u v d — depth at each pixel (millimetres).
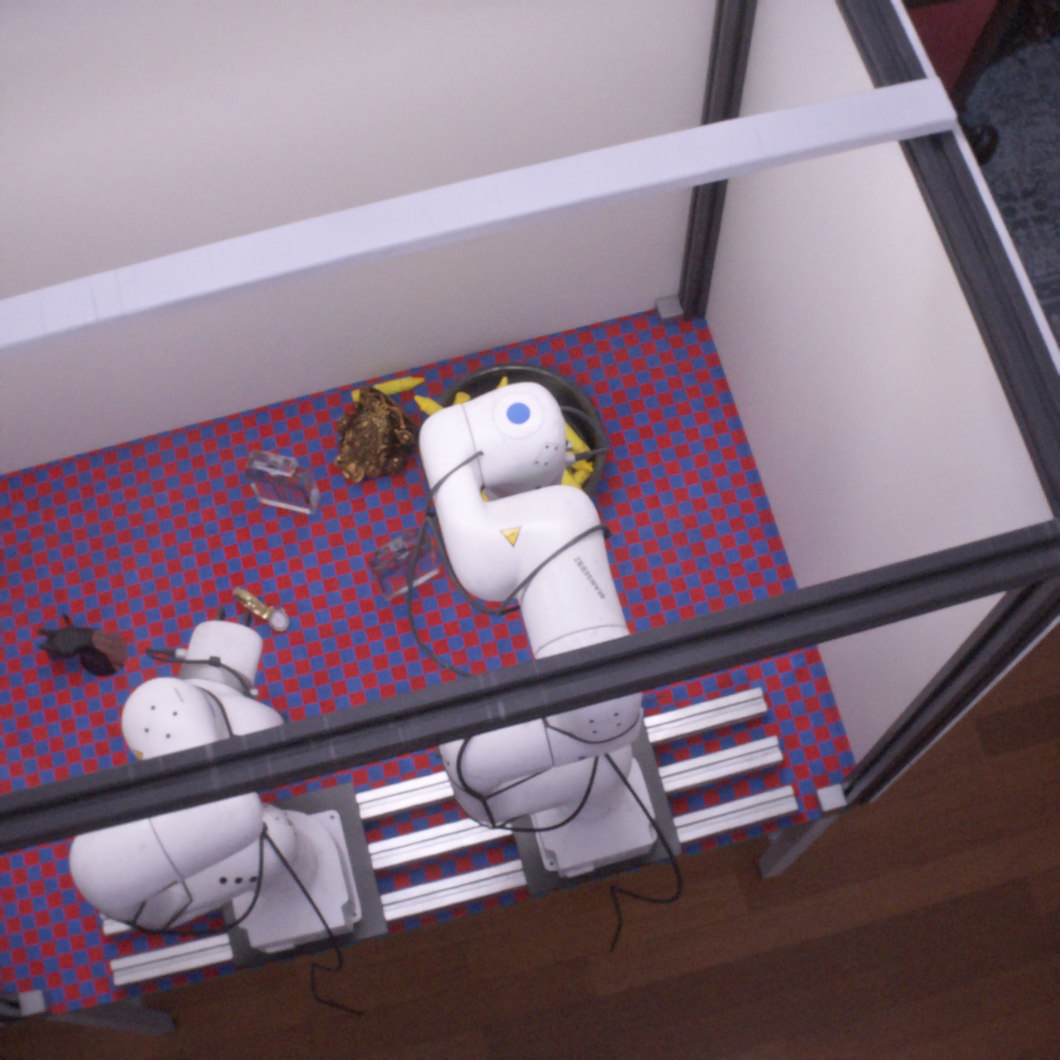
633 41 1476
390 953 2412
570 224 1767
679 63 1529
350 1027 2371
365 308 1820
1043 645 2570
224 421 1973
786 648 942
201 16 1280
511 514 1275
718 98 1550
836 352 1473
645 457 1945
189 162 1466
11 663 1864
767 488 1910
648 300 1992
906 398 1304
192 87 1364
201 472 1949
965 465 1203
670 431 1957
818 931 2411
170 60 1321
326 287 1752
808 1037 2353
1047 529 946
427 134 1531
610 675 919
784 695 1835
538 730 1300
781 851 2201
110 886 1267
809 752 1810
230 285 999
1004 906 2417
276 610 1855
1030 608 1057
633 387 1980
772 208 1562
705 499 1924
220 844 1285
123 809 894
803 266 1507
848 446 1514
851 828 2469
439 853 1749
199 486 1942
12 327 991
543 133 1583
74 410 1853
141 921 1372
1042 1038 2340
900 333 1276
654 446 1950
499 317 1930
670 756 1811
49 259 1547
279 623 1864
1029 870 2436
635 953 2406
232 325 1773
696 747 1815
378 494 1934
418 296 1828
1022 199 2873
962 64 2129
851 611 930
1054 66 2984
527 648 1861
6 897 1762
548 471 1337
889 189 1210
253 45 1334
